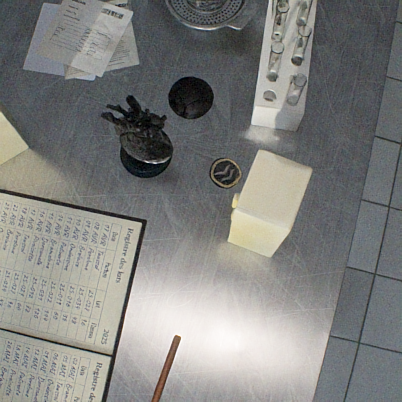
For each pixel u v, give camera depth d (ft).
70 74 3.165
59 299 2.904
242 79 3.164
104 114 2.633
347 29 3.226
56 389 2.809
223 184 3.046
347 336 5.735
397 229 5.940
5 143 2.892
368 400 5.613
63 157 3.080
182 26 3.224
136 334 2.908
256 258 2.981
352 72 3.175
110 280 2.923
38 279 2.922
